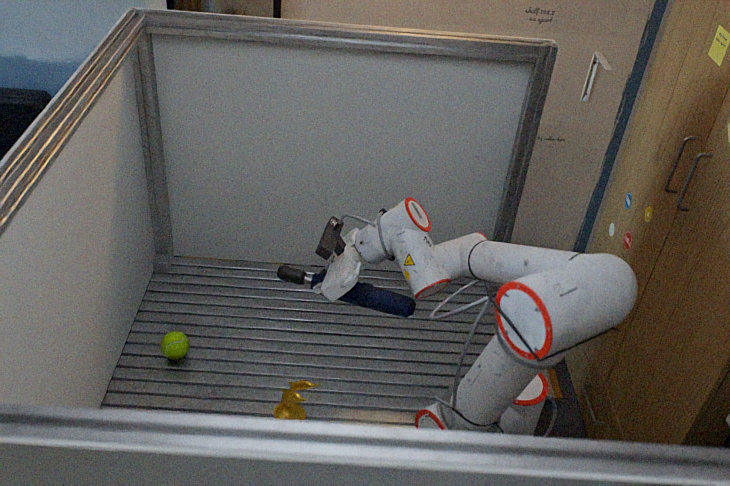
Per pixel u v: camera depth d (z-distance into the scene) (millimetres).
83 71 1305
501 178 1832
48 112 1169
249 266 1992
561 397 2647
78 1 2060
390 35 1573
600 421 2310
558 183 2398
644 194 2118
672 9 2015
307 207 1899
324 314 1855
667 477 678
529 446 694
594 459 698
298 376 1678
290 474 676
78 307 1386
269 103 1721
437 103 1711
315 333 1806
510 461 678
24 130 2134
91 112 1384
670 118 1983
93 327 1482
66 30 2112
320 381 1669
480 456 681
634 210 2182
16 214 1003
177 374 1655
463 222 1917
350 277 1412
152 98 1676
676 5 1992
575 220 2487
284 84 1690
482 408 1212
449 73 1665
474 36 1598
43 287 1212
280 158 1811
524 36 2098
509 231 1883
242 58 1654
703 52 1824
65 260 1303
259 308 1864
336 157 1806
